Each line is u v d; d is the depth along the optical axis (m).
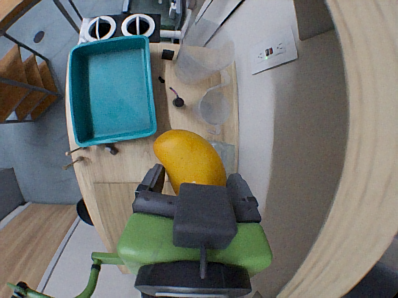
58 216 0.824
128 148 0.409
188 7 0.417
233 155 0.449
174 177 0.139
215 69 0.466
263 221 0.336
